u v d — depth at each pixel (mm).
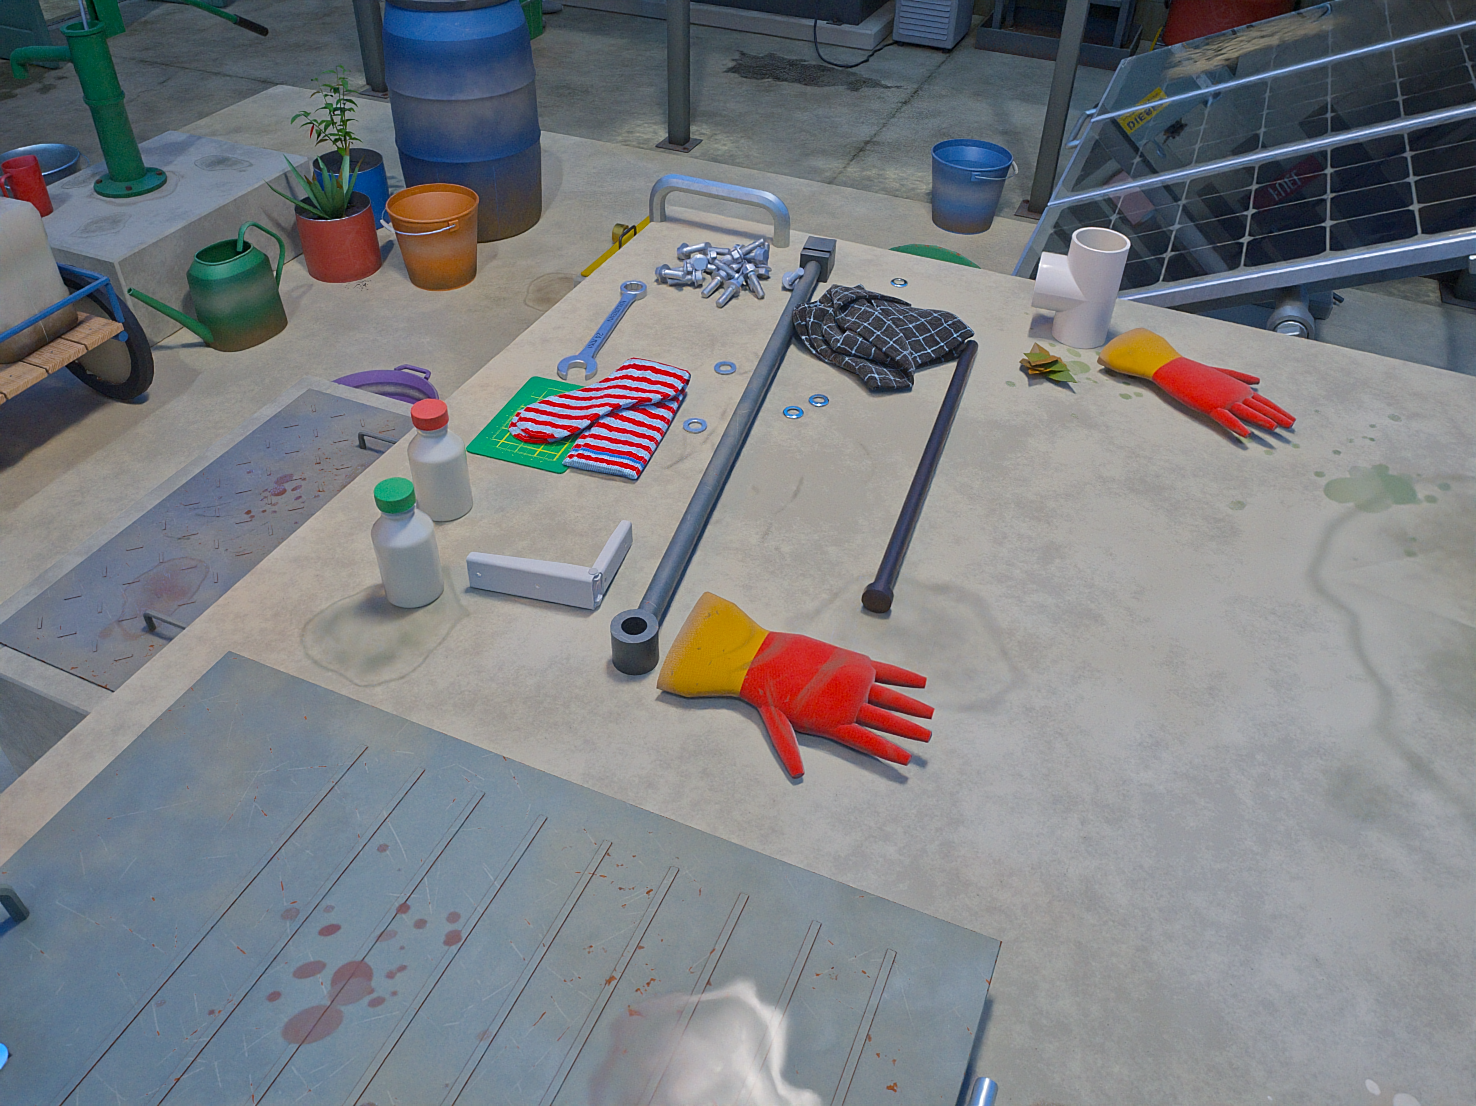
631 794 975
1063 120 3979
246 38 5691
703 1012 776
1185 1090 787
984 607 1167
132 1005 765
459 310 3555
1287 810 977
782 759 996
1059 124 3993
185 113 4853
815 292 1683
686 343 1559
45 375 2659
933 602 1171
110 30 3288
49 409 3084
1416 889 917
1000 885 914
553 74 5323
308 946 804
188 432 3015
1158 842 949
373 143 4614
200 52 5509
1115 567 1220
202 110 4883
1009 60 5680
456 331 3454
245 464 2175
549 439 1361
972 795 983
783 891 851
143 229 3286
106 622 1835
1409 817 973
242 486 2122
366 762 933
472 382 1470
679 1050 752
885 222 4135
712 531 1250
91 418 3055
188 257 3376
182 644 1096
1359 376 1544
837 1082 740
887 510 1286
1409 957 869
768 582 1188
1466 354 3524
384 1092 726
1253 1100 782
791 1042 761
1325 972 858
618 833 887
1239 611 1172
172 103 4948
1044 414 1447
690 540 1192
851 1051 756
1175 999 840
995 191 3974
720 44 5744
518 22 3599
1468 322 3689
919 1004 784
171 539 1999
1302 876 925
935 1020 775
